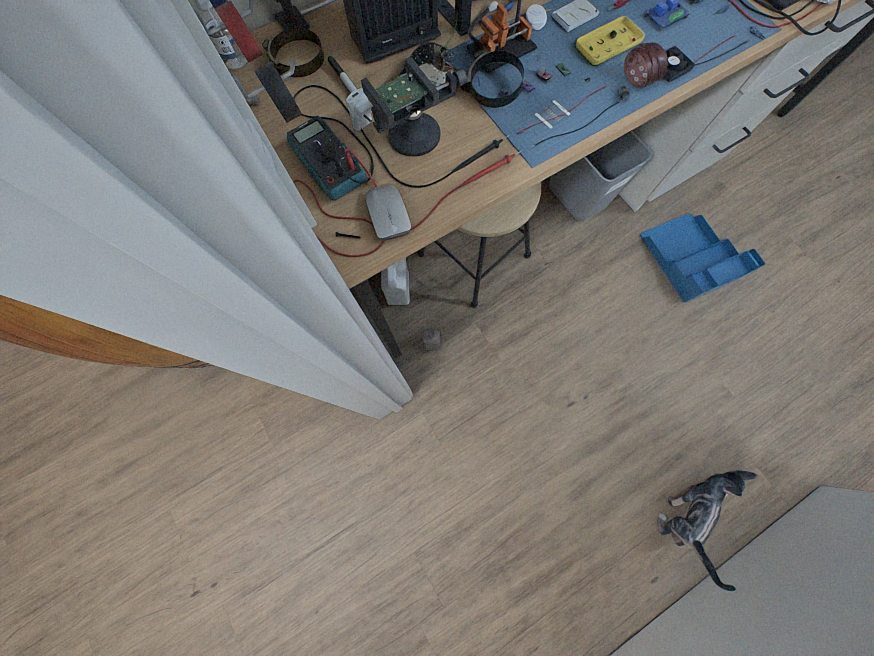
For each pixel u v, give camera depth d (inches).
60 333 32.91
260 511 50.85
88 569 49.10
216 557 49.36
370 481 51.78
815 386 54.84
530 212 43.05
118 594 48.29
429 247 61.58
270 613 47.57
